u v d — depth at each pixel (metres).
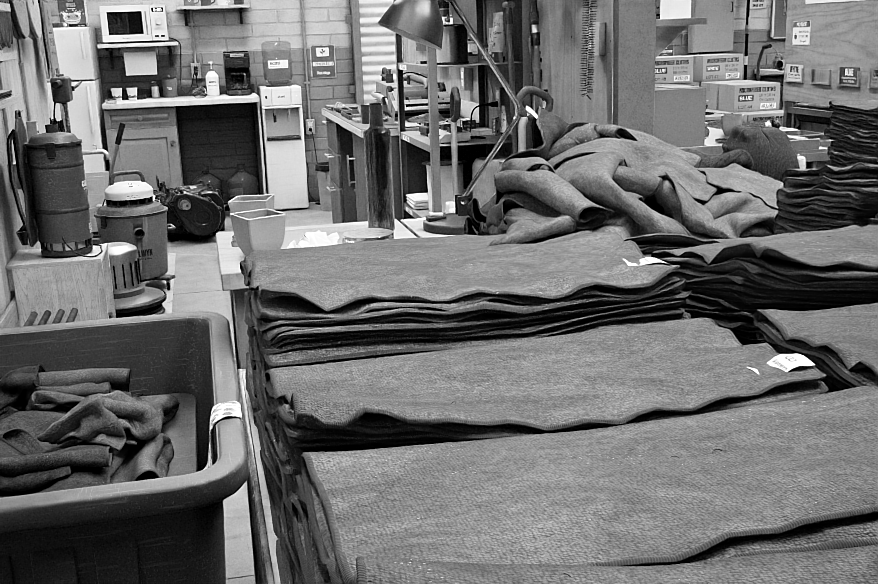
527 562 0.495
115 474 1.885
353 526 0.532
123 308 5.070
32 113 5.688
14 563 1.480
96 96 7.537
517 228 1.237
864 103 2.461
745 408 0.692
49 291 4.613
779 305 0.986
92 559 1.505
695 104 3.842
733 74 7.778
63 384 2.152
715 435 0.646
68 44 7.353
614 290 0.973
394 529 0.526
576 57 4.015
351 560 0.483
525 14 4.489
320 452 0.630
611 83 3.691
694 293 1.046
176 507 1.469
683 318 0.976
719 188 1.905
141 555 1.520
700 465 0.593
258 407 1.193
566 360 0.837
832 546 0.503
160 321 2.340
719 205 1.784
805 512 0.516
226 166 8.404
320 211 8.168
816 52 6.608
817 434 0.638
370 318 0.917
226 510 3.083
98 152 5.912
